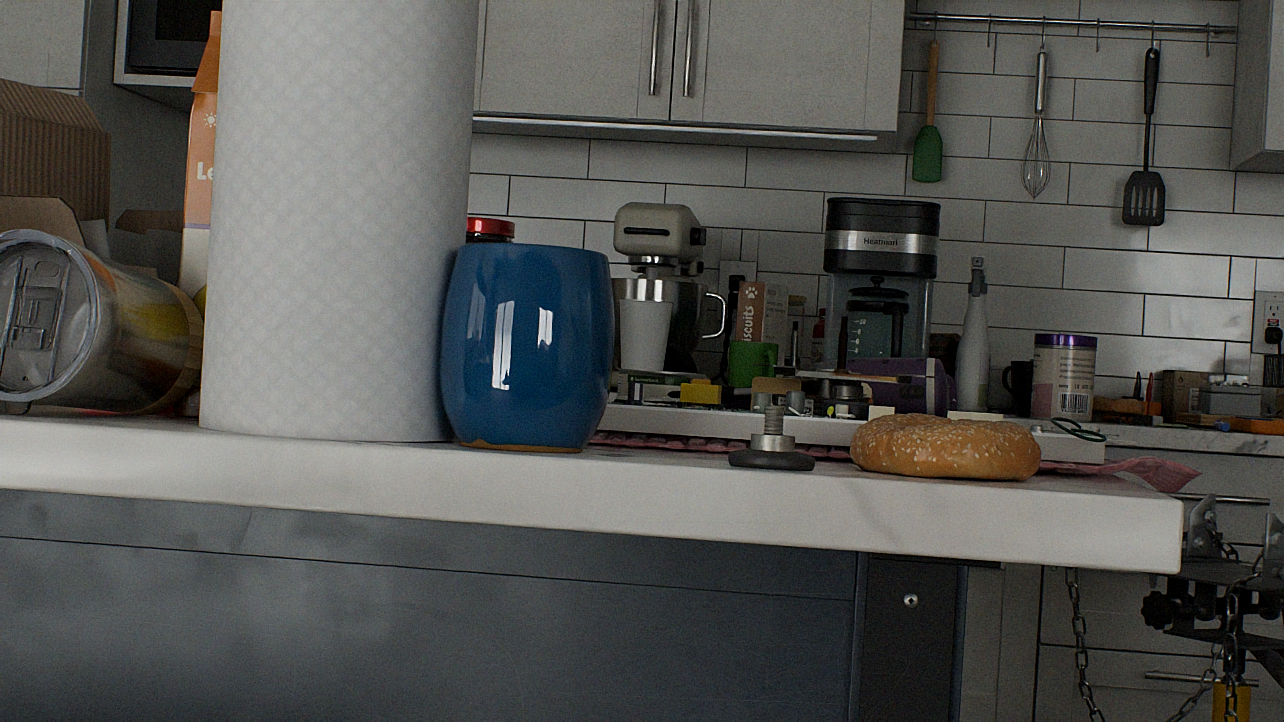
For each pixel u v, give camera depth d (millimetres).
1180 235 3741
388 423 930
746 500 877
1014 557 864
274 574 1406
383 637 1397
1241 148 3619
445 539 1384
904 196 3800
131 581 1418
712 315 3836
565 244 3870
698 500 880
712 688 1371
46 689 1424
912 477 911
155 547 1407
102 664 1419
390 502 895
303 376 919
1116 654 3157
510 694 1386
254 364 925
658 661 1375
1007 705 3174
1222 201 3733
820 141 3686
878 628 1341
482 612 1390
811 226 3818
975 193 3784
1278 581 2315
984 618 3189
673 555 1366
